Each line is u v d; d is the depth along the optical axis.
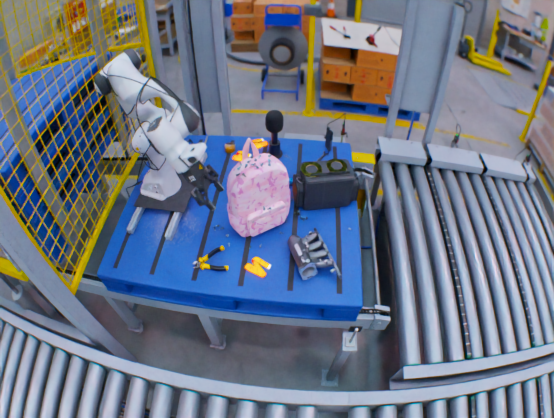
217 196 1.597
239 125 3.279
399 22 6.052
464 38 5.389
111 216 2.500
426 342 1.276
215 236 1.442
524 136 3.341
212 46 1.772
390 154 1.956
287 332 1.918
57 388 1.063
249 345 1.861
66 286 1.102
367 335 1.892
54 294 0.984
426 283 1.443
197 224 1.485
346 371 1.748
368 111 3.428
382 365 1.759
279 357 1.814
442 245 1.582
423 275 1.476
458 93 4.026
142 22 1.508
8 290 1.953
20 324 1.213
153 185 1.511
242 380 1.718
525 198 1.840
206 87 1.989
